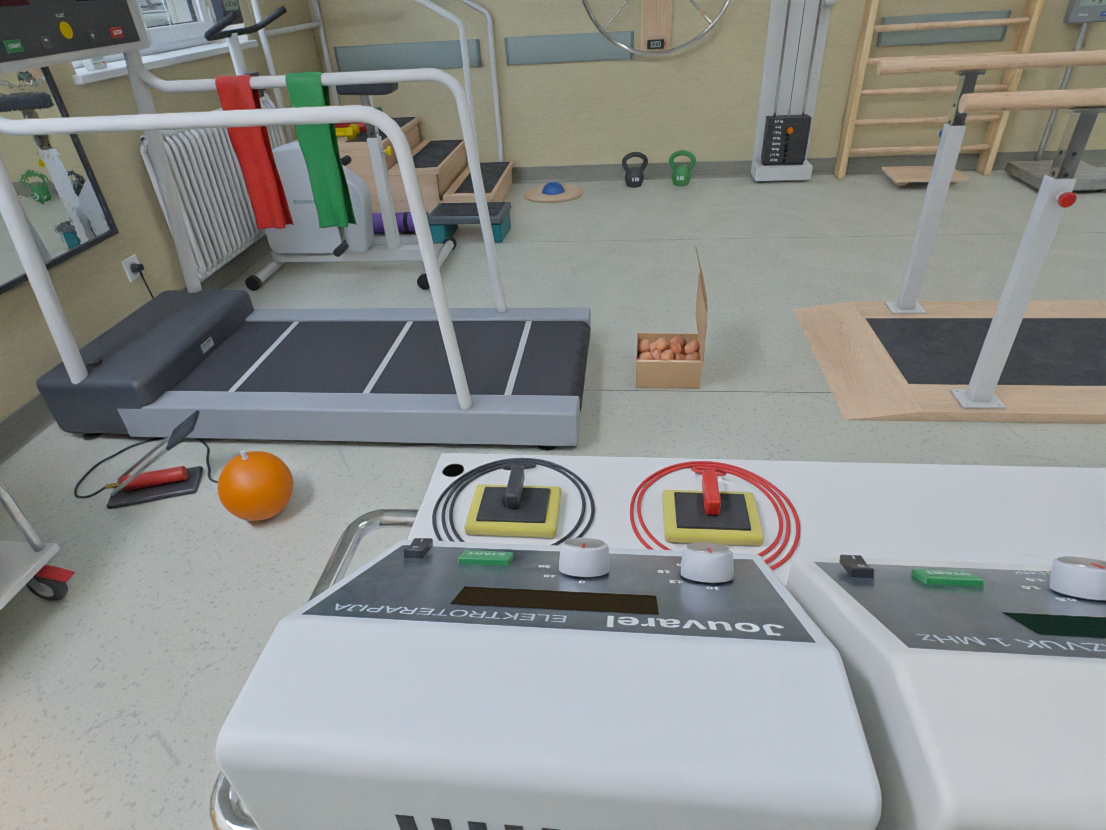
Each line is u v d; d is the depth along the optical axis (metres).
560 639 0.309
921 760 0.261
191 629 1.508
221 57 3.216
